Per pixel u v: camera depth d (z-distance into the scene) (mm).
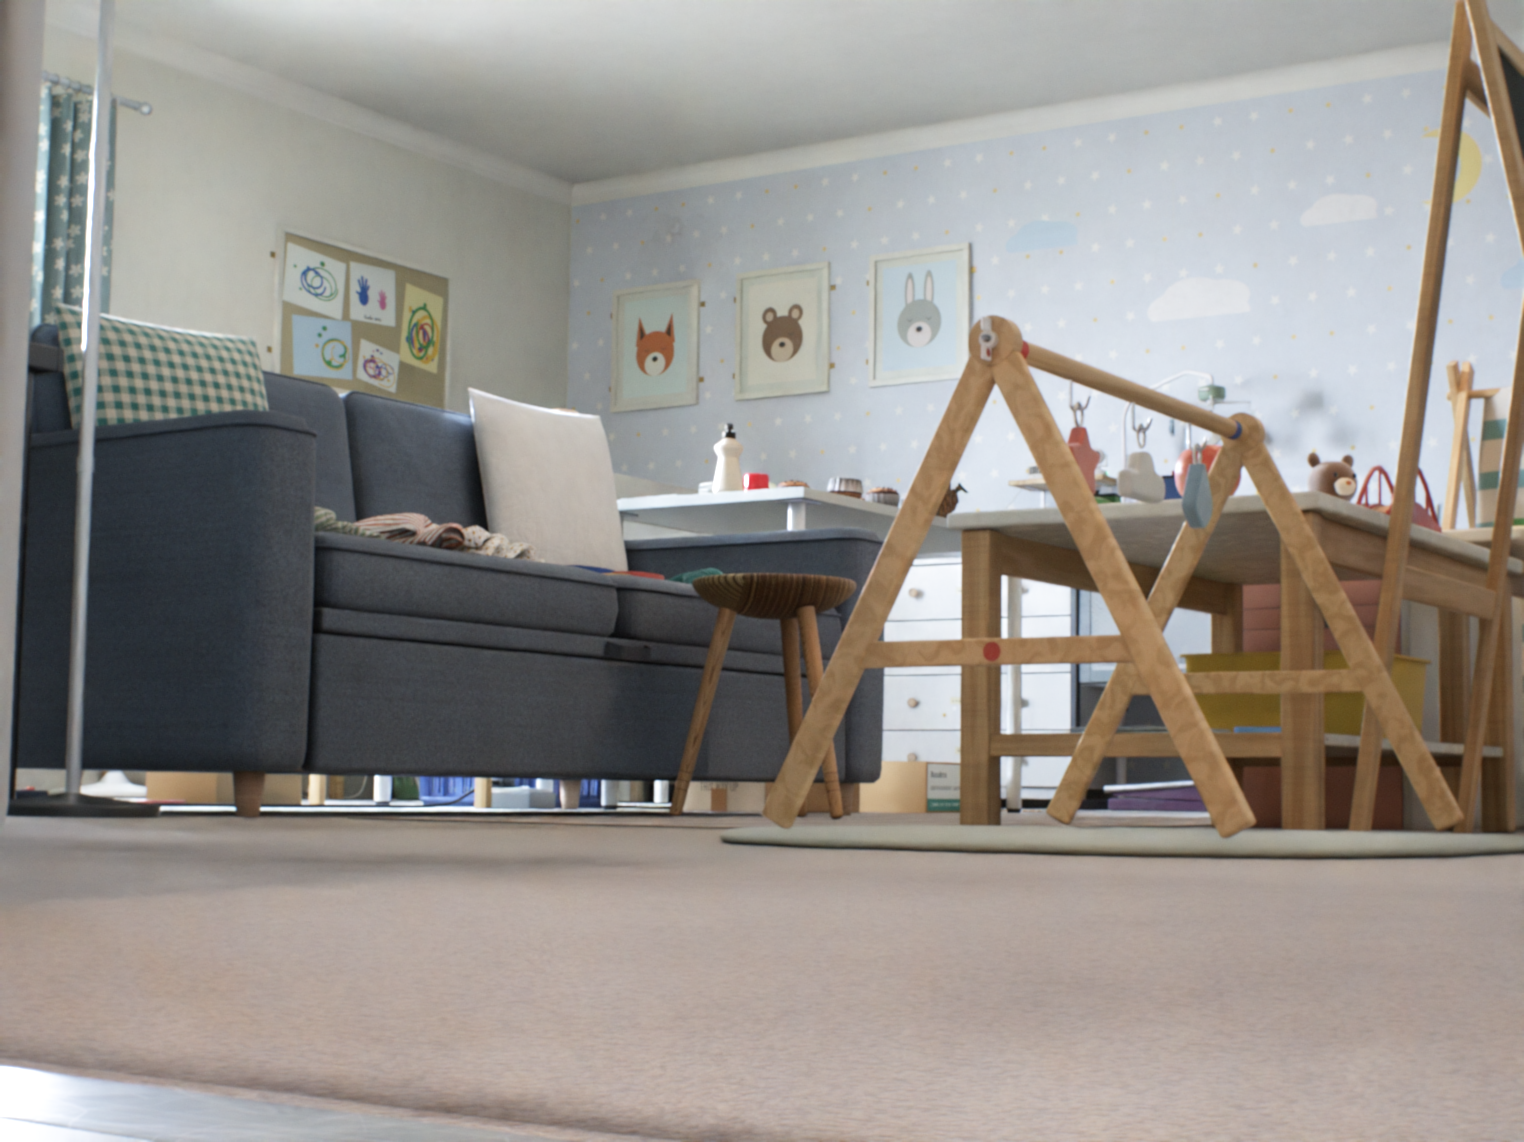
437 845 2017
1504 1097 402
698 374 8944
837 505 5320
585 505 4974
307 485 3490
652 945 773
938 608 7806
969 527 2993
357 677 3584
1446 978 667
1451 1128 364
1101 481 7833
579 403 9268
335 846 1931
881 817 4444
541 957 711
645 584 4243
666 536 6022
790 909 1020
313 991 582
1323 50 7474
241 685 3383
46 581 3630
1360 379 7479
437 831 2627
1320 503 2737
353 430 4611
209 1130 316
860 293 8574
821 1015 540
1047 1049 473
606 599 4126
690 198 9048
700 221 9011
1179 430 7817
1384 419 7423
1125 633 2007
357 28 7393
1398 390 7405
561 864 1571
